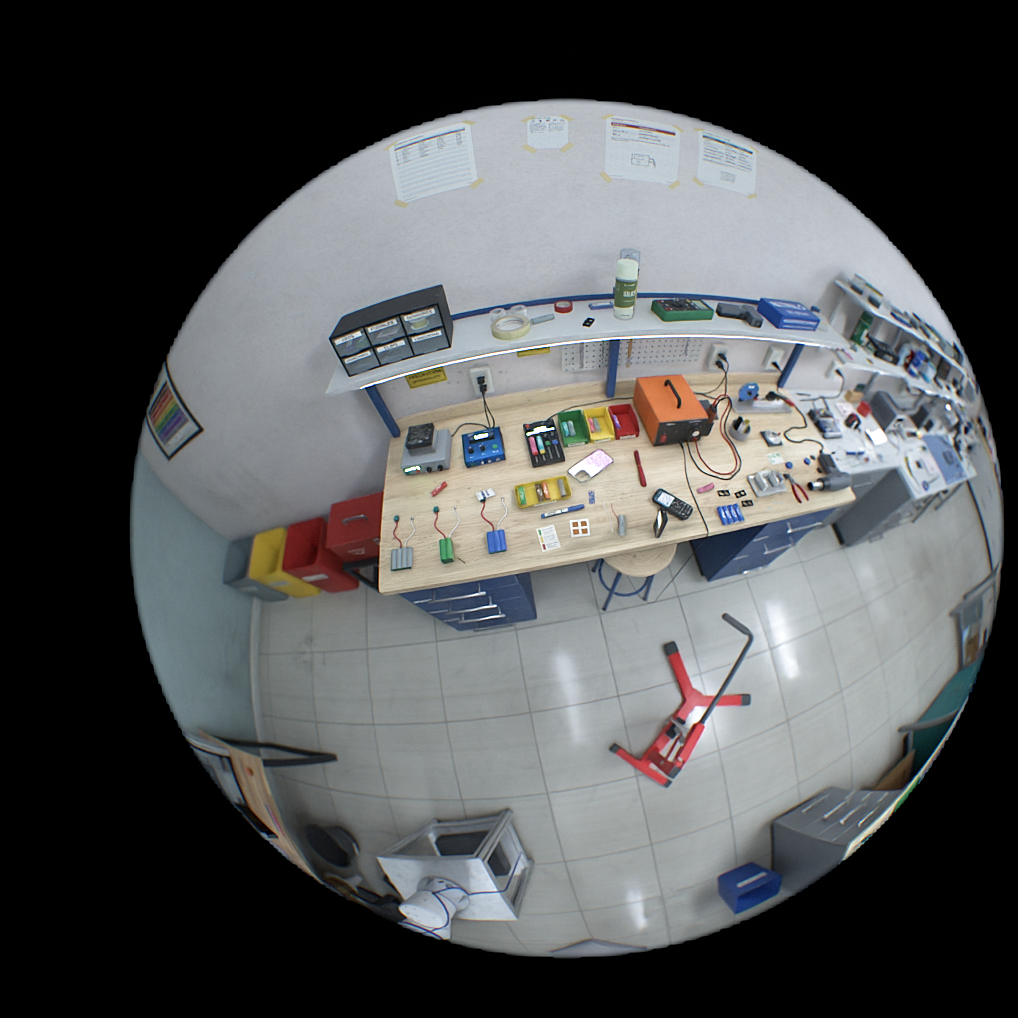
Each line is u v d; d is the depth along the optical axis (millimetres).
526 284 892
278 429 1088
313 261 584
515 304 884
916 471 1298
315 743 1443
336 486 1516
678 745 1493
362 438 1299
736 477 1141
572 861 1197
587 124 383
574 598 1876
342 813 1237
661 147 461
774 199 575
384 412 1136
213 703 1027
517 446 1217
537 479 1149
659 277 921
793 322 855
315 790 1283
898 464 1251
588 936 839
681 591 1876
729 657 1691
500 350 819
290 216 368
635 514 1081
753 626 1761
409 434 1119
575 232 751
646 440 1219
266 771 1203
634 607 1844
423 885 633
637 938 779
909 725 1182
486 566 1012
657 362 1244
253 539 1585
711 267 884
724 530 1058
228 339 629
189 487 1078
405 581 993
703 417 1095
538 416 1284
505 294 910
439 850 1037
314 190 321
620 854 1210
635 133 413
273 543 1706
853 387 1490
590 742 1525
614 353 1125
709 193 613
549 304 904
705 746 1478
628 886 1089
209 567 1359
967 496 2158
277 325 712
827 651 1649
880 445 1305
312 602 1866
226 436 978
